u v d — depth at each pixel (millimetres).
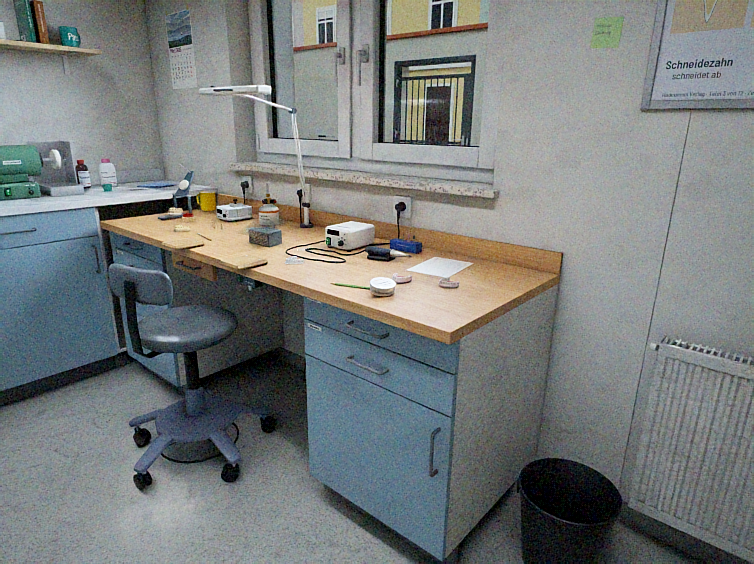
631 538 1606
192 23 2622
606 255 1515
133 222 2343
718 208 1304
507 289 1457
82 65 2711
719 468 1355
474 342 1256
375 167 2198
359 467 1536
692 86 1278
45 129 2644
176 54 2781
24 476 1849
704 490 1389
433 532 1385
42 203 2214
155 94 3026
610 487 1461
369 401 1437
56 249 2276
